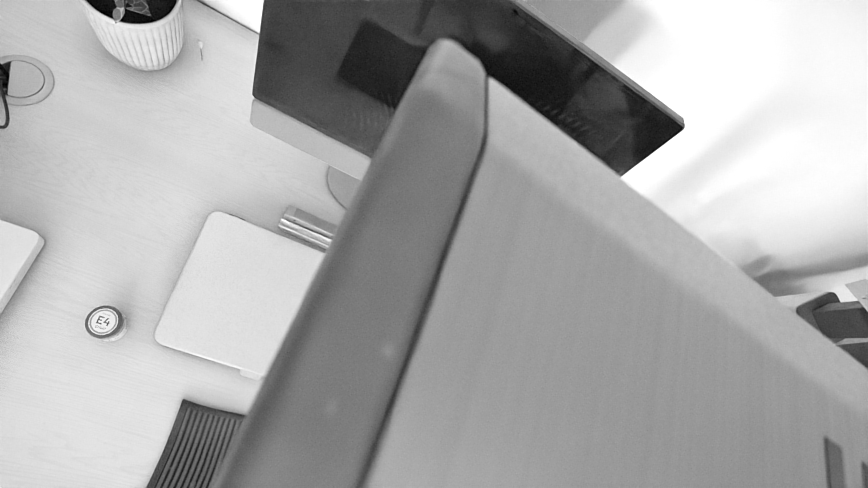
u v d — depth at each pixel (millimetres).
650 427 72
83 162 608
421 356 58
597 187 95
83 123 622
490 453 58
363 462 51
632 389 73
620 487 66
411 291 58
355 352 53
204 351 598
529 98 508
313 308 54
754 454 82
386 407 54
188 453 565
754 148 717
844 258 897
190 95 701
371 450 52
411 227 61
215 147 695
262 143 732
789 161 720
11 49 608
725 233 933
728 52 589
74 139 611
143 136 652
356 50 501
